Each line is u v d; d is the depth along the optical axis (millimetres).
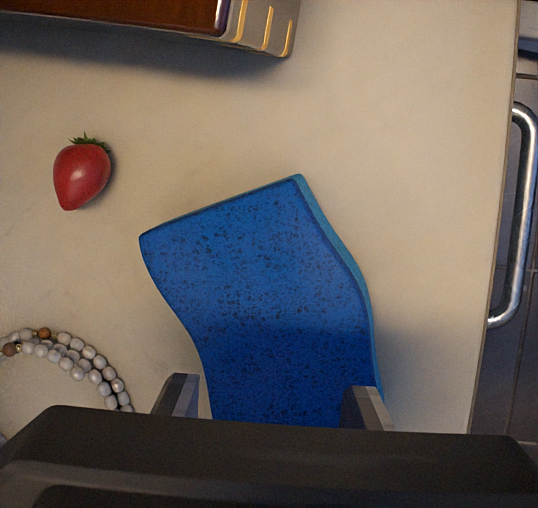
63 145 292
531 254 1078
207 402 302
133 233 294
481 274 269
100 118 287
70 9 173
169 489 110
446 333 276
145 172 287
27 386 319
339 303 254
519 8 249
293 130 272
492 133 258
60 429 123
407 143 265
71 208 273
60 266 303
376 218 273
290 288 257
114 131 287
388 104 264
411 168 267
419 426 286
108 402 299
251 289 259
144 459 116
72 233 299
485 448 127
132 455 117
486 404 1139
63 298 306
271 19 216
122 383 306
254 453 121
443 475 117
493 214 264
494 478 116
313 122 270
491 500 111
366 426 163
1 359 309
